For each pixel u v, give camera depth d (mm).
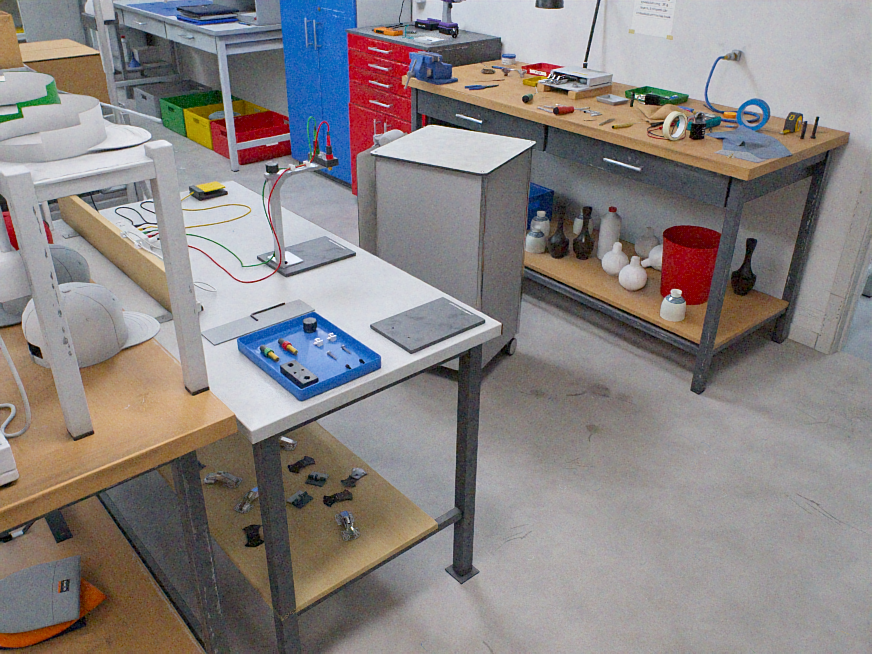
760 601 2138
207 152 5657
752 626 2065
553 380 3086
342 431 2784
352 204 4765
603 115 3116
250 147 5293
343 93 4666
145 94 6316
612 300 3252
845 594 2162
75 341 1521
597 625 2062
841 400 2985
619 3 3538
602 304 3263
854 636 2040
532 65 3854
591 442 2743
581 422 2845
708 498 2497
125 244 1958
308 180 5144
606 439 2759
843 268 3117
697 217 3570
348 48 4323
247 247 2196
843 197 3047
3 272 1194
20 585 1834
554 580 2195
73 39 7516
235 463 2219
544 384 3060
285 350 1705
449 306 1879
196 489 1504
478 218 2647
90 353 1546
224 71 4966
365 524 2012
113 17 2417
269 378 1615
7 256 1200
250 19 5151
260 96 6295
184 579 2184
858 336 3416
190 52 7016
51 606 1782
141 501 2458
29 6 7179
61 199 2293
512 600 2132
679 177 2778
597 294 3303
